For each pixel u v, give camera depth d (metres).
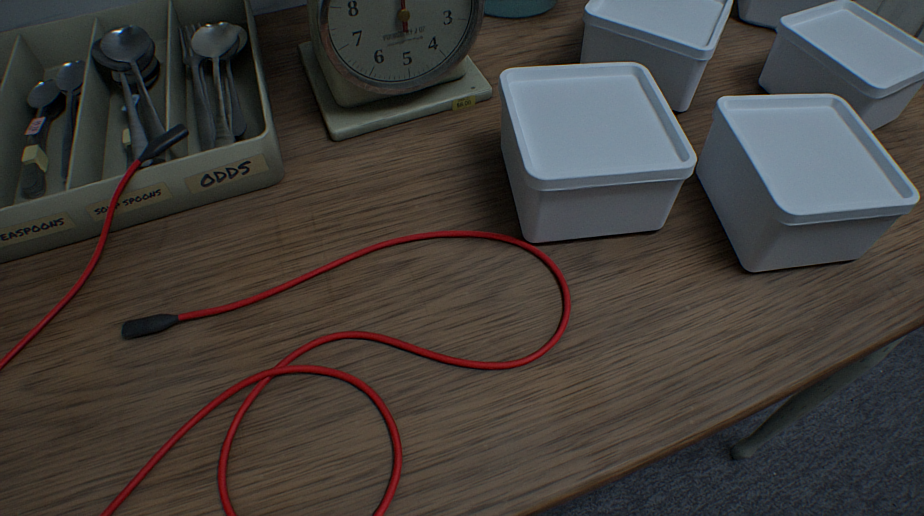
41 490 0.285
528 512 0.292
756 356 0.346
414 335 0.353
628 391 0.332
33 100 0.467
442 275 0.381
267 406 0.322
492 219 0.412
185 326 0.353
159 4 0.524
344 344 0.348
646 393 0.331
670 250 0.398
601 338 0.354
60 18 0.523
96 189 0.365
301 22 0.576
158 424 0.312
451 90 0.485
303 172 0.439
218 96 0.462
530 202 0.360
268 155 0.405
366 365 0.340
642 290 0.376
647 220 0.389
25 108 0.467
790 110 0.397
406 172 0.440
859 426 1.085
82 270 0.377
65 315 0.354
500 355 0.346
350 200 0.421
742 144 0.360
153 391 0.324
